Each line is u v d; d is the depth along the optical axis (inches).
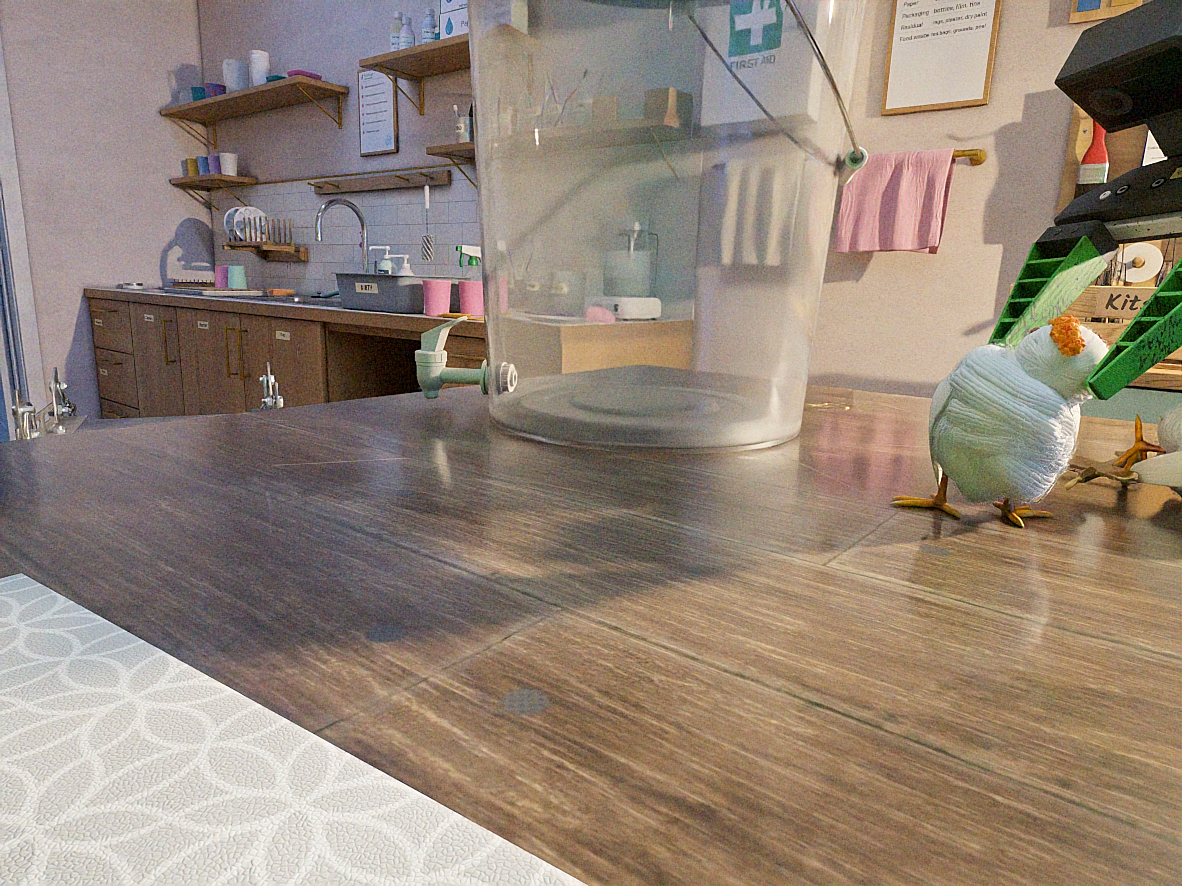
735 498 15.82
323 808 6.06
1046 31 62.22
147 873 5.35
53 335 134.11
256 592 10.45
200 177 137.20
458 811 6.31
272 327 99.32
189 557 11.63
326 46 121.35
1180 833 6.33
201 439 19.62
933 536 13.79
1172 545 13.73
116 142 137.01
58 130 129.96
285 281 138.50
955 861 5.94
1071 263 15.98
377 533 12.98
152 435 19.90
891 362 73.88
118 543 12.11
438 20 105.03
